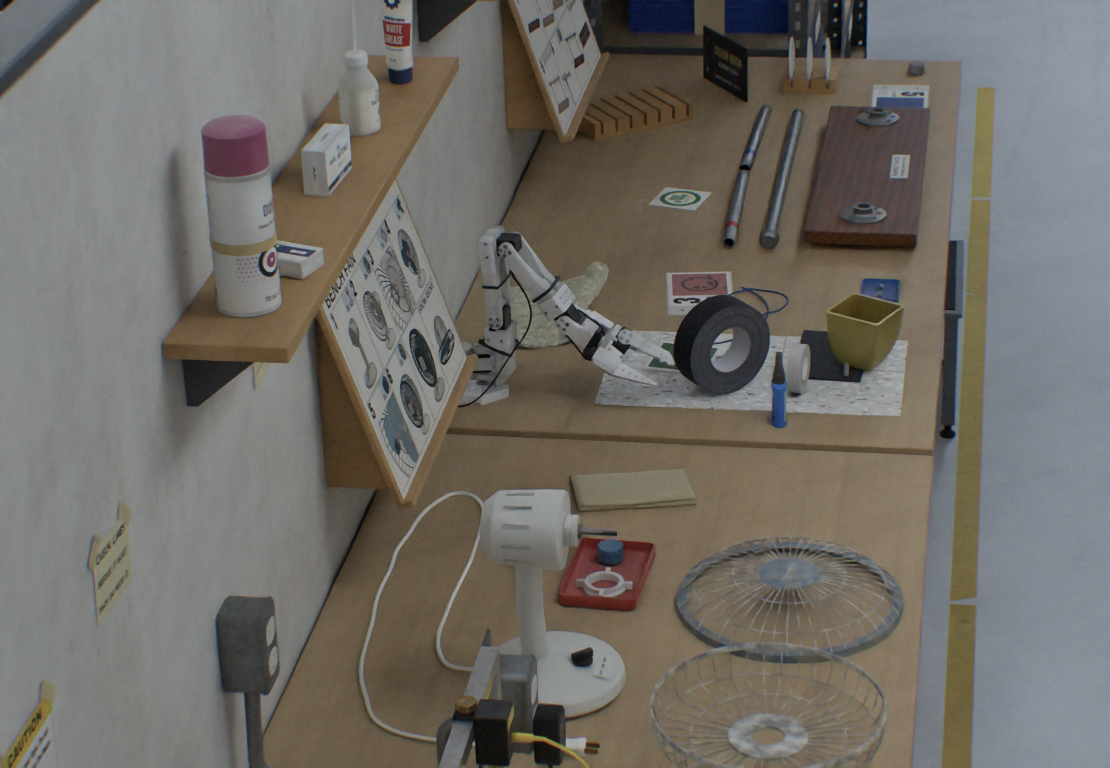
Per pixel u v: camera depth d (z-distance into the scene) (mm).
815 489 3636
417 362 3545
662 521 3568
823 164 4634
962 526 5374
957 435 5737
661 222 4513
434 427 3546
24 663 2347
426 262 3681
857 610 3345
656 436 3796
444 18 3826
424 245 3944
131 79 2571
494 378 3873
